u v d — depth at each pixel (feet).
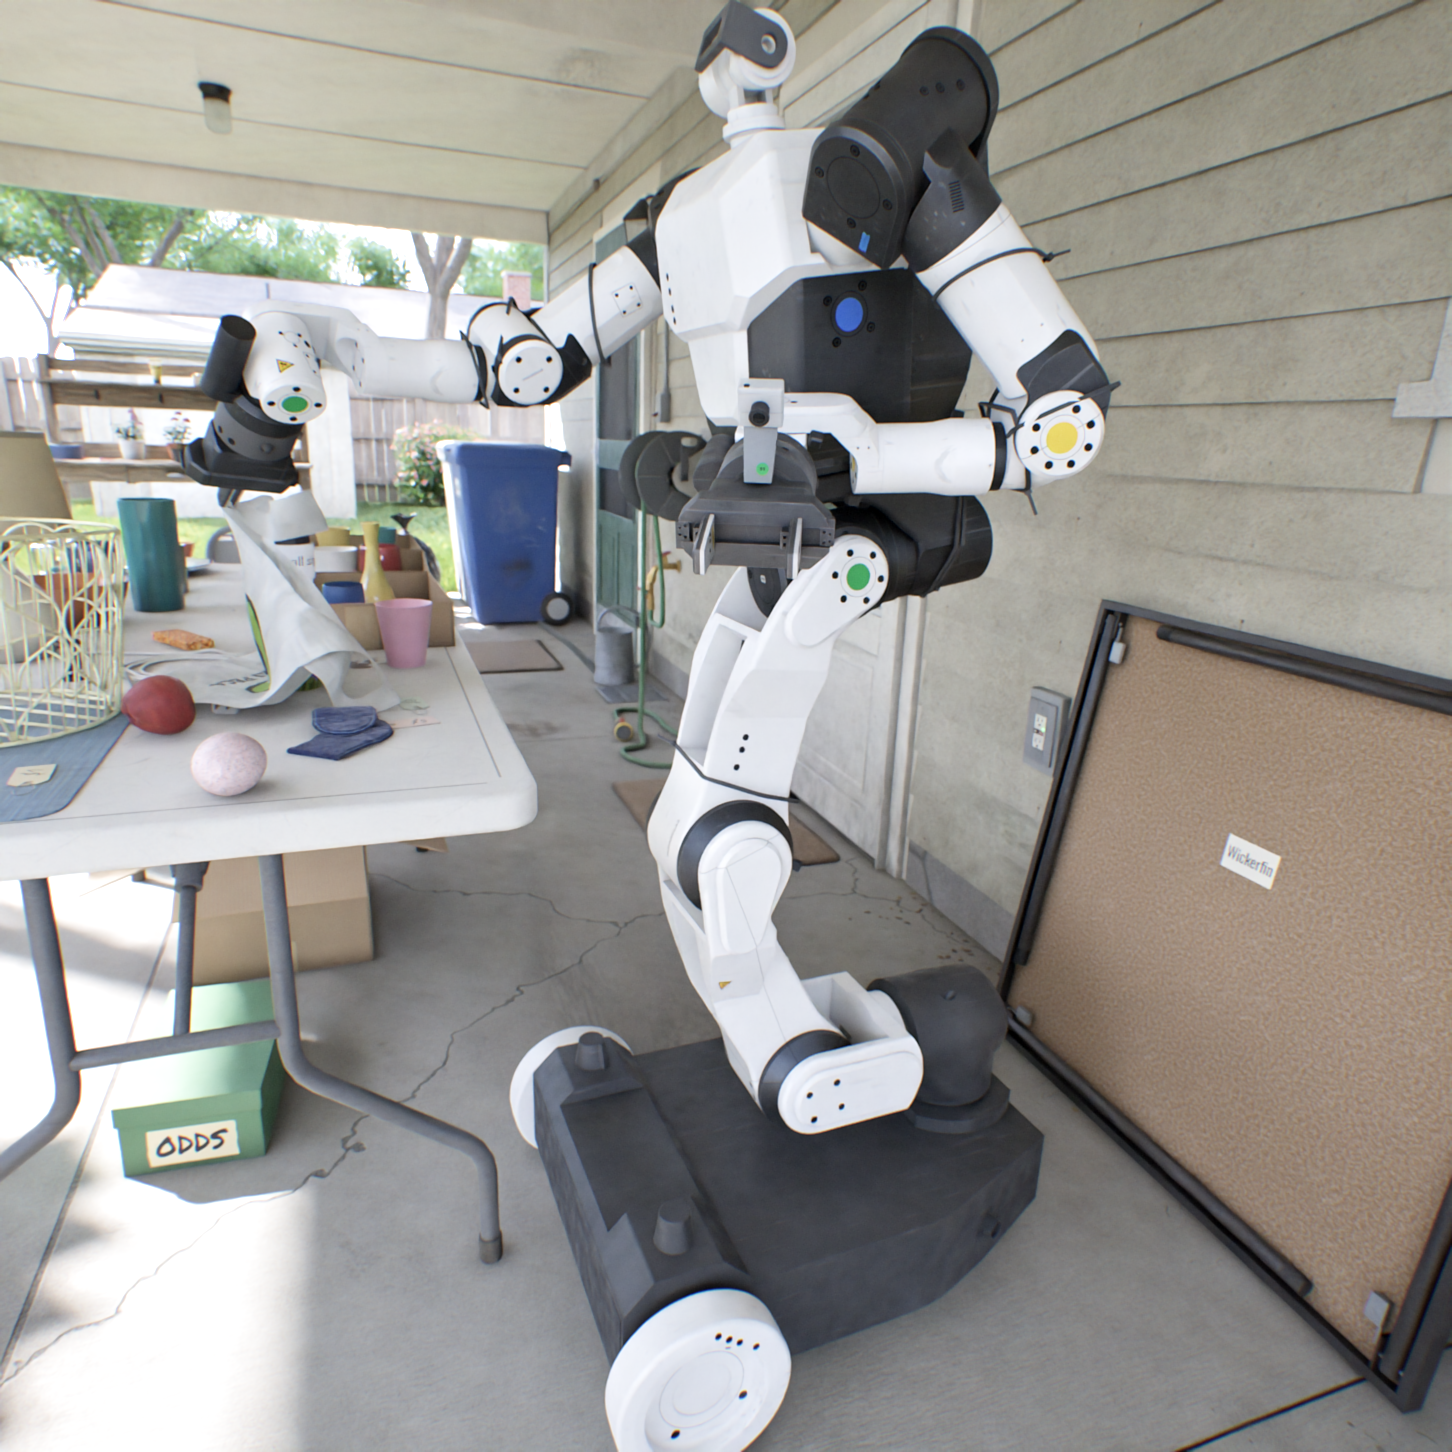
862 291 3.103
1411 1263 3.910
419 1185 4.773
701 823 3.629
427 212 19.476
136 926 7.103
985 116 2.708
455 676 4.603
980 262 2.683
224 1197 4.657
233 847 2.888
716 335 3.295
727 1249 3.659
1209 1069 4.825
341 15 11.076
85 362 18.445
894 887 8.215
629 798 9.896
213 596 6.479
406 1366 3.856
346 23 11.283
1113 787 5.579
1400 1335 3.859
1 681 4.228
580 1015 6.229
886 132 2.515
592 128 14.679
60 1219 4.510
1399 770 4.108
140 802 2.950
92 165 17.475
